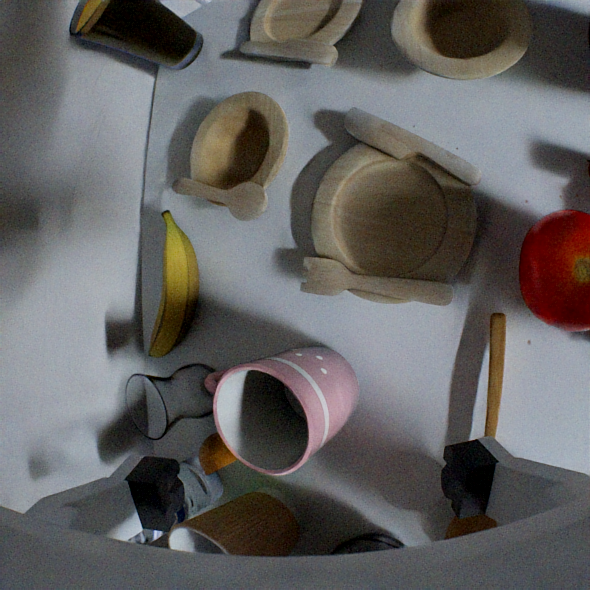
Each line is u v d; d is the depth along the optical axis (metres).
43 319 0.323
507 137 0.216
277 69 0.318
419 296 0.240
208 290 0.365
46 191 0.320
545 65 0.192
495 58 0.189
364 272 0.268
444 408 0.245
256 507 0.285
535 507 0.060
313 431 0.201
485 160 0.226
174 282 0.343
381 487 0.270
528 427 0.210
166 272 0.342
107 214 0.394
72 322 0.355
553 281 0.159
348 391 0.253
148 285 0.419
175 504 0.088
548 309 0.166
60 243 0.341
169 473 0.087
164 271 0.348
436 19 0.226
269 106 0.288
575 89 0.182
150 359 0.422
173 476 0.089
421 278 0.244
